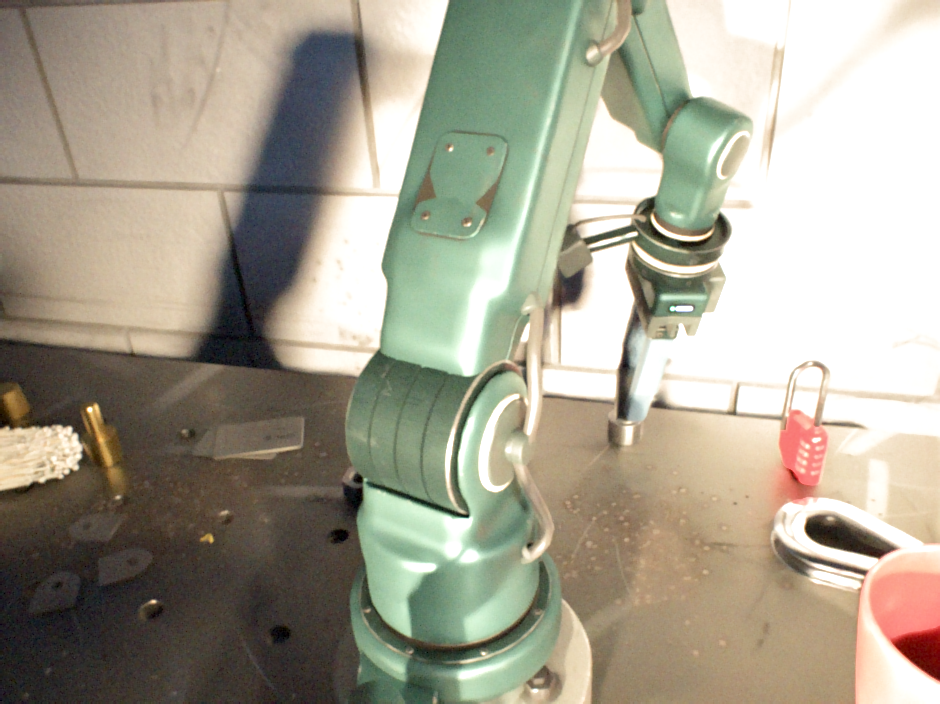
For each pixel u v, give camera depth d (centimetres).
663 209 54.2
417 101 82.1
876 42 68.3
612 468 67.2
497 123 34.0
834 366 84.3
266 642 53.7
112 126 93.7
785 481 64.4
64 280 108.3
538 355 34.4
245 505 66.1
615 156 79.4
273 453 71.8
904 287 78.1
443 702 39.4
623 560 58.0
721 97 73.9
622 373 67.4
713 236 56.0
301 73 84.0
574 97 34.3
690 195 52.3
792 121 73.3
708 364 88.2
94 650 54.0
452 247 33.7
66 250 105.4
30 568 61.3
